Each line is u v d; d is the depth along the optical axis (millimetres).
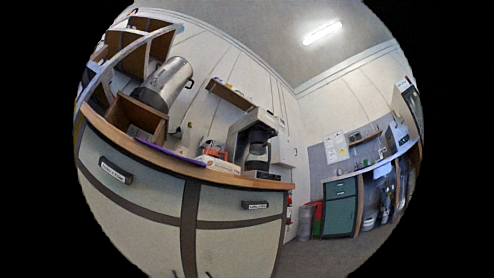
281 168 1306
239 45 1885
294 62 2359
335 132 1724
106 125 101
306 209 1143
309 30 1453
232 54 1552
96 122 70
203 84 964
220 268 150
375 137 966
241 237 270
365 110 1248
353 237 364
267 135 675
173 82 450
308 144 2163
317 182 1665
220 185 315
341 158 1458
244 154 726
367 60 1107
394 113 604
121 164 137
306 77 2688
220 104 1025
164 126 387
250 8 1218
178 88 506
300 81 2858
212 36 1406
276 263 267
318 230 913
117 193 95
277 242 343
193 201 242
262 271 204
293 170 1485
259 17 1421
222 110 1016
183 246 147
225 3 1074
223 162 389
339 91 1853
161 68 406
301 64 2362
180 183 240
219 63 1239
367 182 875
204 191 276
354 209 614
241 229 287
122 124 309
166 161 208
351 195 748
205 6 1072
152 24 299
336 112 1826
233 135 779
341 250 274
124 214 81
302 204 1383
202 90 935
